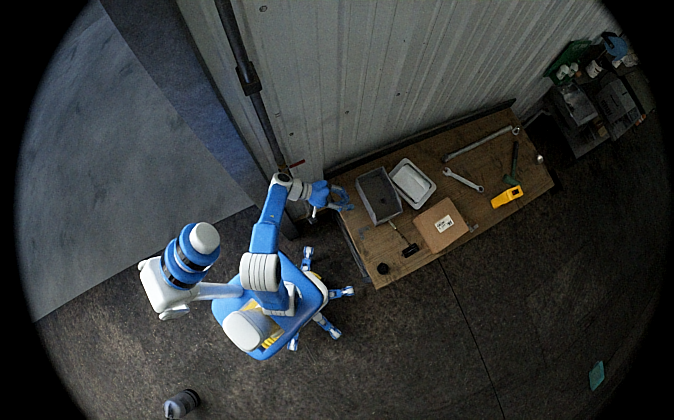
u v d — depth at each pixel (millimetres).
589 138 2488
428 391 2108
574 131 2350
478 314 2272
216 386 2049
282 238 2372
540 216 2495
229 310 1118
